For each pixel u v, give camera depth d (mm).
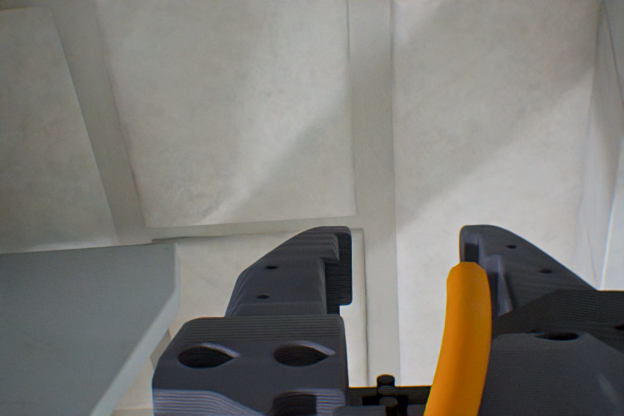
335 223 562
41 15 476
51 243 560
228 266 573
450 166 536
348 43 492
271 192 544
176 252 549
